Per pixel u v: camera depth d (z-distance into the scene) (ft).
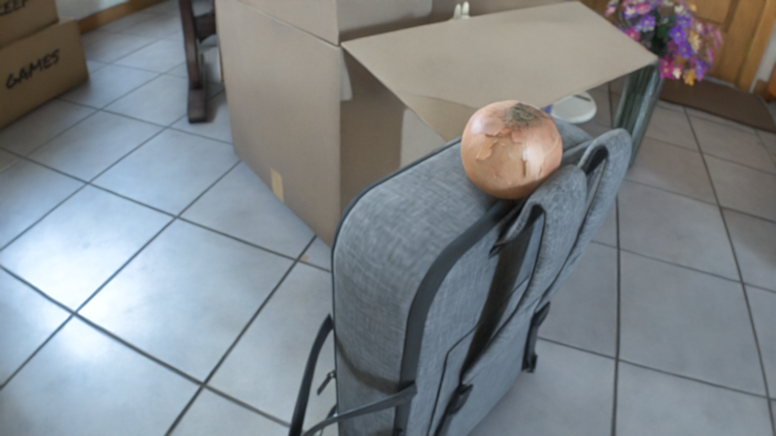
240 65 3.275
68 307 2.565
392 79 2.129
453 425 1.797
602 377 2.421
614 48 3.000
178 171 3.754
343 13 4.023
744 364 2.458
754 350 2.539
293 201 3.349
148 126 4.326
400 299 1.083
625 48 3.057
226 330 2.563
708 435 2.104
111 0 6.970
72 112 4.528
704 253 3.273
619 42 3.100
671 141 4.694
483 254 1.156
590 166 1.269
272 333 2.574
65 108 4.600
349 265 1.166
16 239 2.977
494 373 1.845
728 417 2.180
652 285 2.994
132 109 4.599
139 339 2.451
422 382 1.272
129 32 6.631
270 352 2.473
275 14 2.633
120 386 2.204
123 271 2.843
